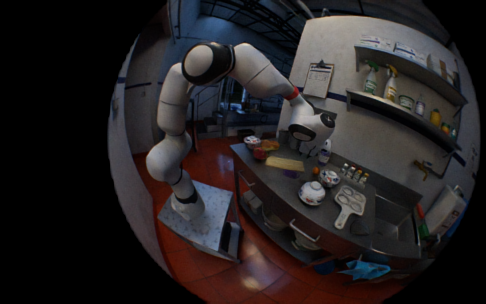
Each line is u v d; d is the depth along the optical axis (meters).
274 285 0.257
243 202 0.901
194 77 0.129
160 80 0.671
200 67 0.123
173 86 0.128
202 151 1.693
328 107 0.795
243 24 2.234
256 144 0.715
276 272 0.401
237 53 0.187
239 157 0.610
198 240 0.175
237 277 0.238
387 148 0.558
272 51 4.033
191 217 0.248
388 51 0.308
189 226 0.205
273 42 3.786
